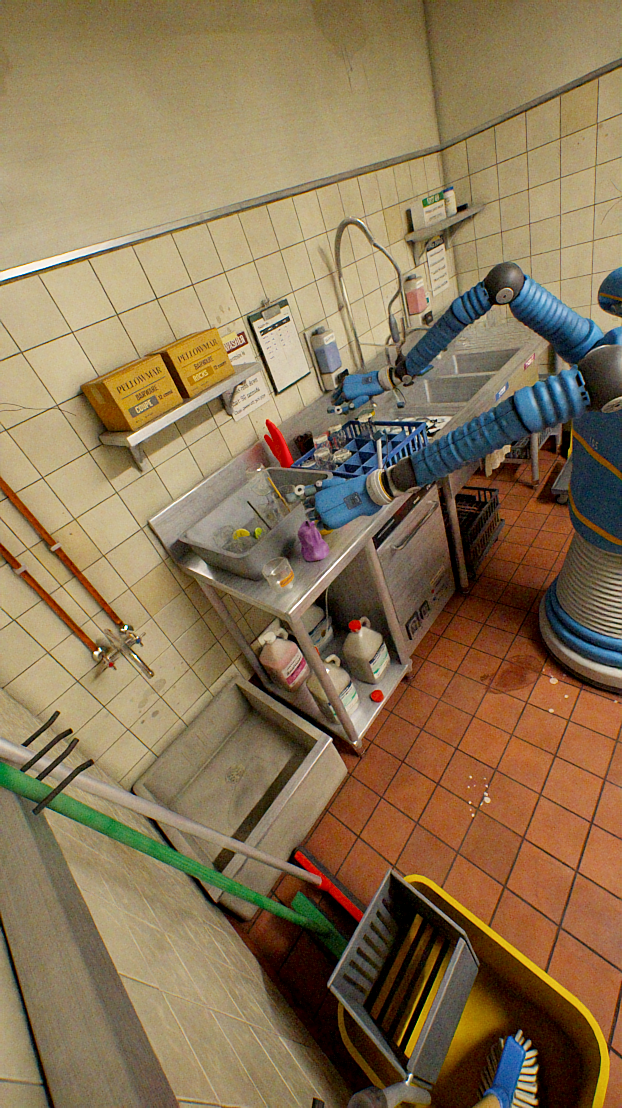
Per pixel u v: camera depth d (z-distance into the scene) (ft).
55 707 4.650
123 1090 1.025
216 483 5.520
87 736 4.967
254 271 5.466
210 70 4.637
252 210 5.293
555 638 5.688
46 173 3.784
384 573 5.341
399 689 6.287
